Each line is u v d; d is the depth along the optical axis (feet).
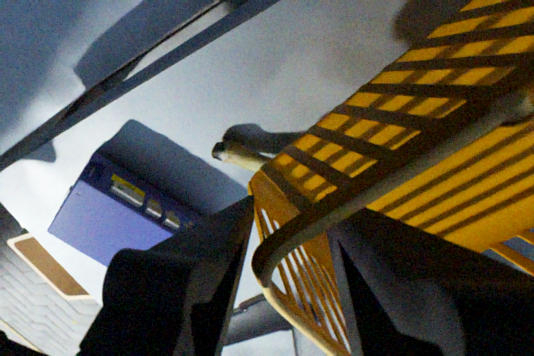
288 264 0.377
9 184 1.109
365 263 0.206
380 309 0.220
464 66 0.237
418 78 0.354
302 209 0.296
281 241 0.277
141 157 0.794
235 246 0.286
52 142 0.886
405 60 0.347
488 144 0.364
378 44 0.441
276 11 0.471
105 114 0.750
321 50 0.479
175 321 0.192
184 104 0.649
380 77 0.361
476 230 0.414
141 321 0.203
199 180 0.766
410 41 0.421
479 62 0.225
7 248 5.031
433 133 0.206
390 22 0.417
